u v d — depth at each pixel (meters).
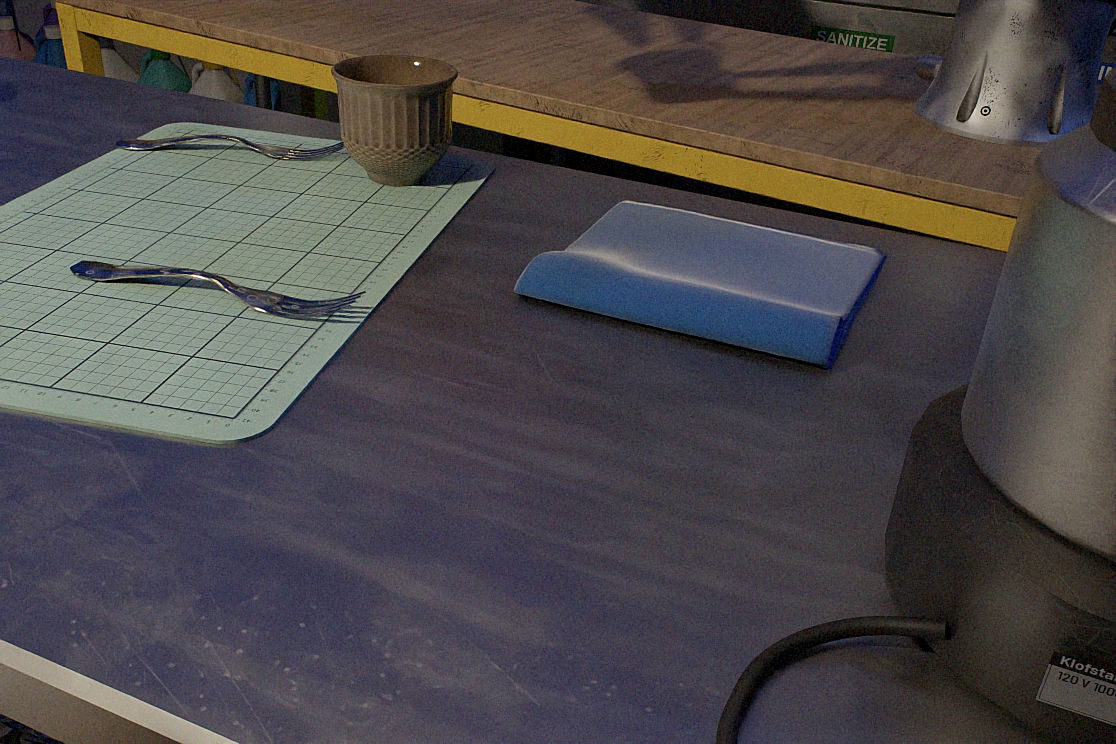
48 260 0.663
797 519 0.471
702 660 0.392
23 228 0.704
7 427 0.503
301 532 0.446
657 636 0.402
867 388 0.579
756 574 0.437
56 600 0.403
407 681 0.376
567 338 0.612
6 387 0.530
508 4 1.334
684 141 0.907
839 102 0.996
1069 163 0.343
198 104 0.982
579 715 0.366
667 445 0.518
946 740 0.366
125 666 0.376
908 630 0.391
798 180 0.869
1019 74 0.887
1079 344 0.332
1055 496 0.352
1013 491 0.366
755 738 0.362
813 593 0.428
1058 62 0.879
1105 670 0.340
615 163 3.050
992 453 0.376
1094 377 0.330
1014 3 0.870
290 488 0.472
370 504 0.465
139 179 0.796
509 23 1.234
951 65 0.932
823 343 0.587
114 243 0.691
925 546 0.394
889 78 1.090
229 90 2.800
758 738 0.362
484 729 0.359
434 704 0.367
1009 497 0.369
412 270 0.684
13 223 0.710
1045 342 0.345
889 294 0.689
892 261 0.738
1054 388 0.343
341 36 1.130
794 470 0.505
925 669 0.395
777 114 0.949
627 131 0.933
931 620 0.388
